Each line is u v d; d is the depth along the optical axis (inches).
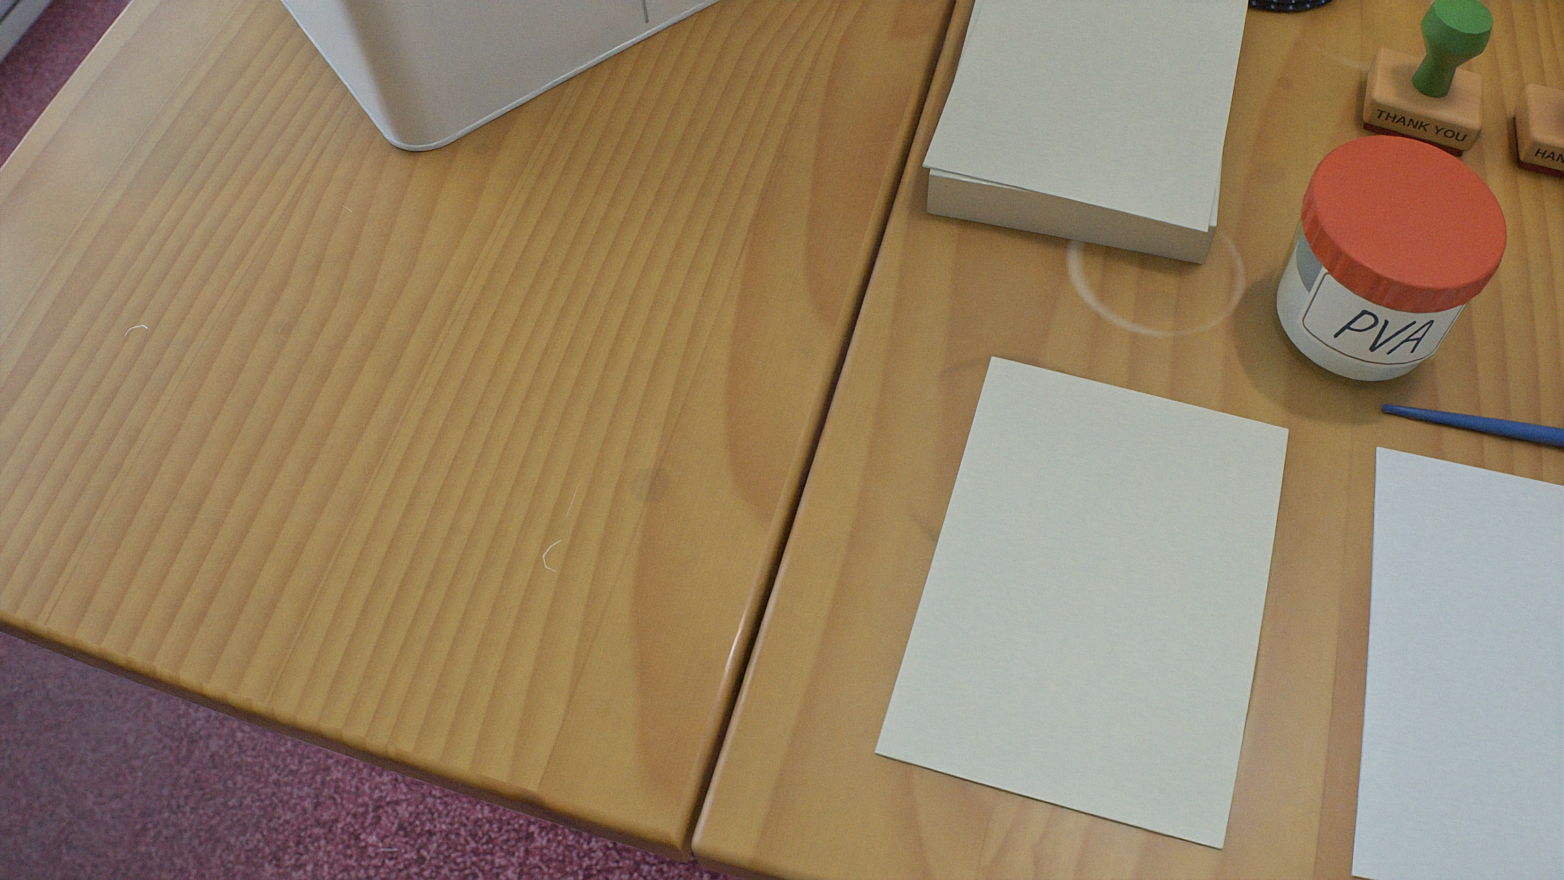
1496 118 19.17
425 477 16.92
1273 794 13.94
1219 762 14.15
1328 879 13.38
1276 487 15.94
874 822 14.15
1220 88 18.52
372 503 16.77
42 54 68.16
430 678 15.41
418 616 15.86
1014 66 18.98
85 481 17.28
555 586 15.96
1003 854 13.85
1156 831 13.80
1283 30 20.43
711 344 17.74
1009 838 13.94
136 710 46.72
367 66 18.74
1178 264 17.96
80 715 46.72
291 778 45.01
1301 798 13.89
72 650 16.07
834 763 14.54
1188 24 19.30
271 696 15.40
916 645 15.18
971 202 18.24
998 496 16.15
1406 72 18.71
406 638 15.71
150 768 45.37
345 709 15.25
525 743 14.90
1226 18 19.34
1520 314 17.15
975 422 16.74
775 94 20.24
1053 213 17.94
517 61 19.87
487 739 14.95
